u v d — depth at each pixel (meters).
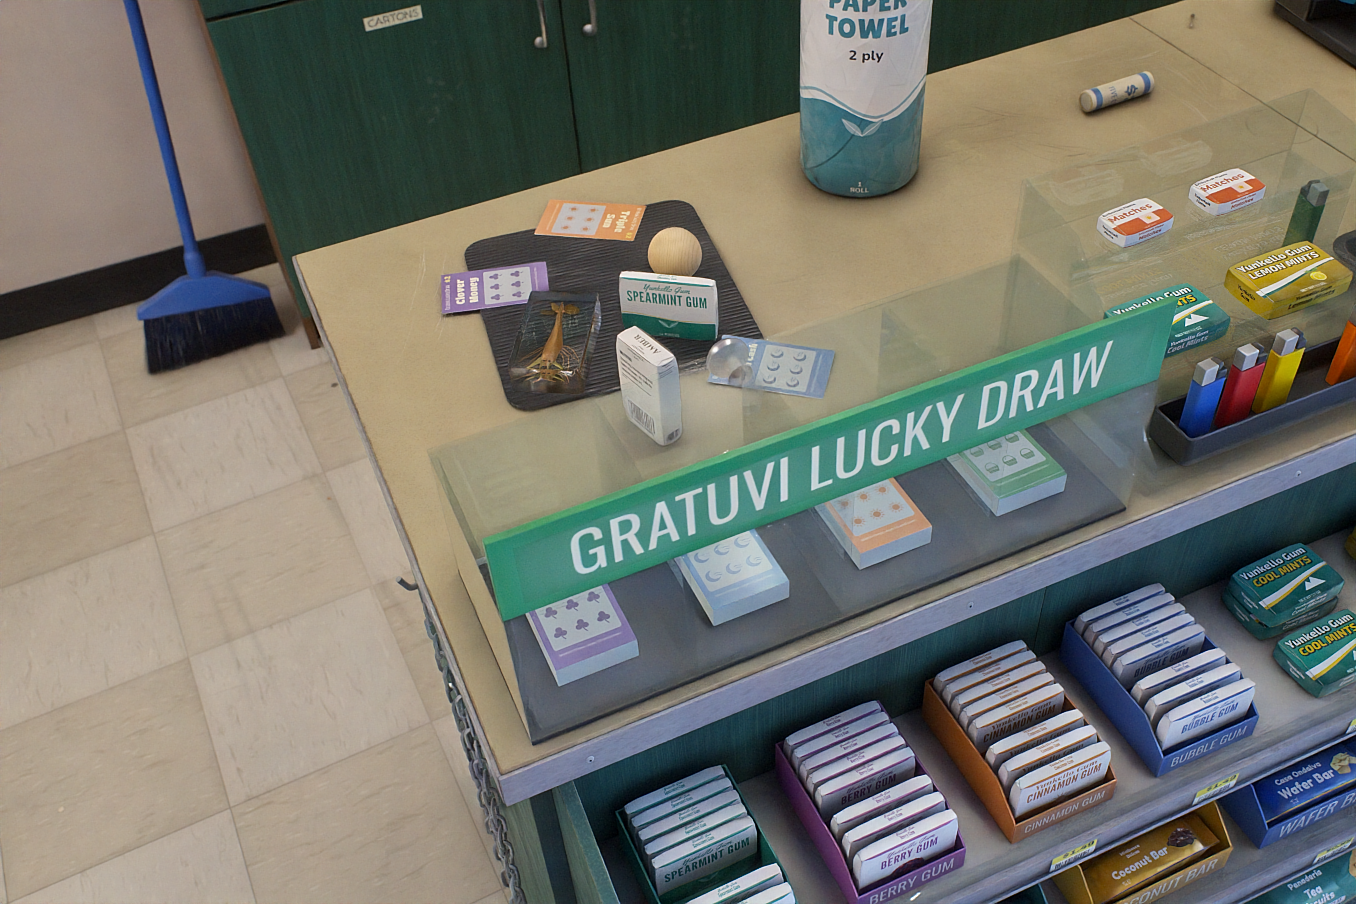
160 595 2.222
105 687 2.091
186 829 1.902
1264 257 1.092
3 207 2.583
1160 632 1.117
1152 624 1.124
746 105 2.698
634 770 1.031
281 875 1.842
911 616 0.953
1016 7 2.825
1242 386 1.020
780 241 1.280
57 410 2.576
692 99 2.636
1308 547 1.255
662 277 1.140
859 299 1.209
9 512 2.383
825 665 0.947
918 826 1.001
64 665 2.127
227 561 2.268
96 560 2.287
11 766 1.996
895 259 1.249
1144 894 1.170
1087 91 1.400
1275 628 1.174
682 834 1.007
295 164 2.379
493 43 2.388
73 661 2.132
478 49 2.383
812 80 1.261
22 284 2.695
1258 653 1.172
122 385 2.620
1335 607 1.204
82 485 2.422
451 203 2.560
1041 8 2.855
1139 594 1.147
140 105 2.565
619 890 1.045
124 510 2.370
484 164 2.536
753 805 1.092
